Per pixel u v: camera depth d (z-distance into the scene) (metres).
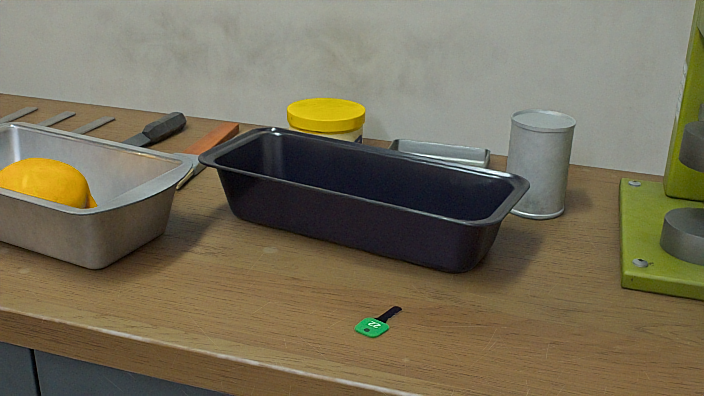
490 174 0.761
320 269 0.706
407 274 0.702
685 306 0.663
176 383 0.610
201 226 0.781
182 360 0.591
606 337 0.616
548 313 0.647
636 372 0.573
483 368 0.573
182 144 1.003
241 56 1.065
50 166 0.720
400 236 0.702
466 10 0.956
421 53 0.992
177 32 1.080
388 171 0.805
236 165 0.815
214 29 1.063
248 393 0.584
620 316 0.645
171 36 1.085
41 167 0.715
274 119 1.085
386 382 0.554
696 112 0.797
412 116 1.026
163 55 1.100
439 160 0.786
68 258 0.690
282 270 0.702
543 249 0.756
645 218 0.787
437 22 0.972
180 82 1.107
